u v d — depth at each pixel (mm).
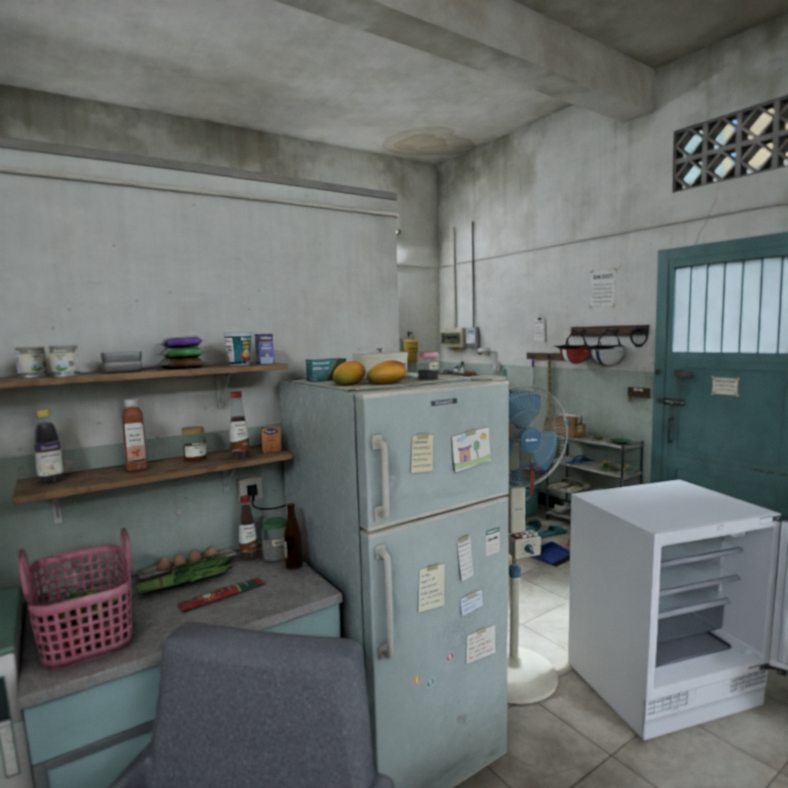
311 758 1029
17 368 1374
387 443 1412
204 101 3758
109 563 1634
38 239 1457
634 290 3724
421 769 1591
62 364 1360
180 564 1672
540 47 2829
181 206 1662
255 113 3997
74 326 1526
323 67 3334
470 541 1618
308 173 4616
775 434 3063
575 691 2213
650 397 3698
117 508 1634
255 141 4328
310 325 1951
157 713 1114
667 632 2186
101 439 1593
